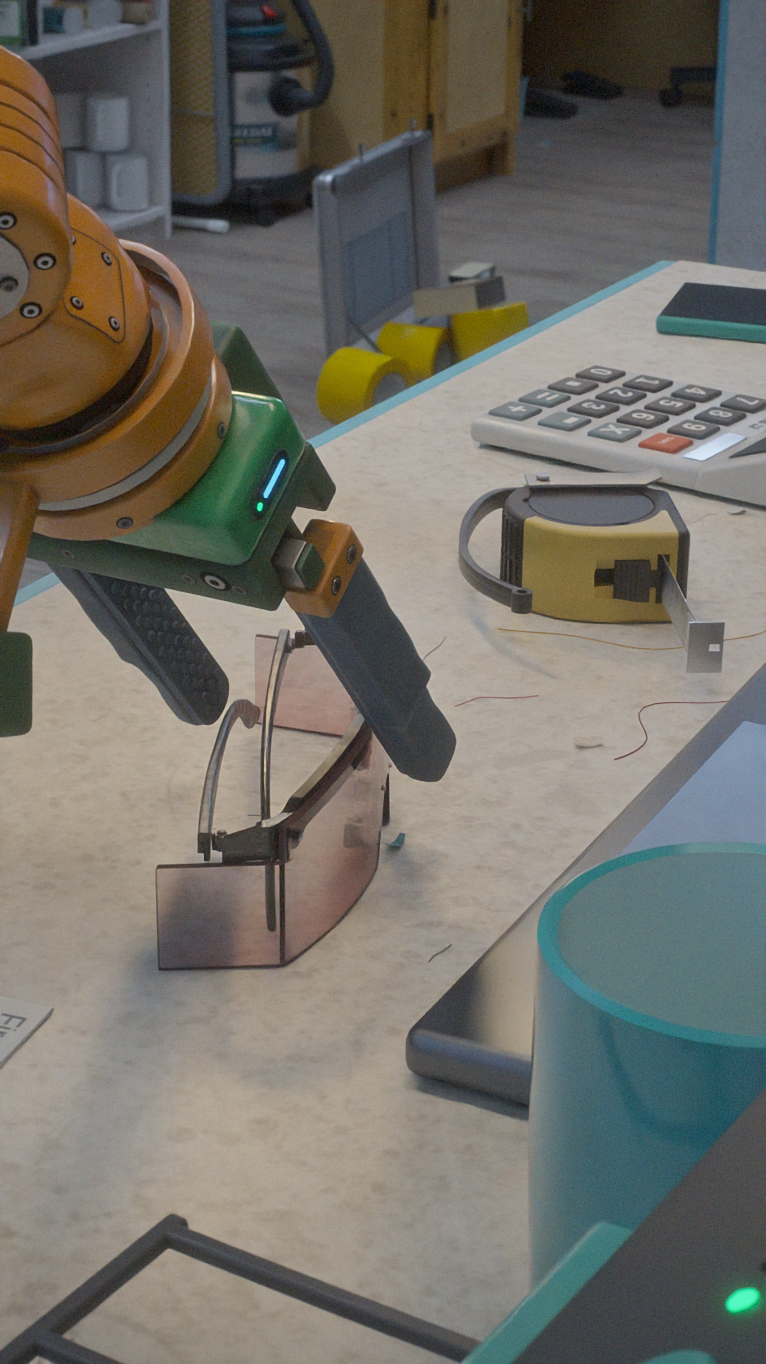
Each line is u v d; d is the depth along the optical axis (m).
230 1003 0.651
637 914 0.523
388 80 5.517
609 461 1.045
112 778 0.775
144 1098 0.609
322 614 0.630
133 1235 0.556
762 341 1.245
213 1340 0.522
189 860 0.725
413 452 1.076
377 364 3.992
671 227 5.479
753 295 1.295
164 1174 0.579
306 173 5.475
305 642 0.793
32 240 0.525
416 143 4.432
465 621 0.898
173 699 0.734
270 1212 0.566
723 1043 0.452
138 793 0.765
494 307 4.205
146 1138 0.593
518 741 0.804
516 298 4.883
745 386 1.176
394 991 0.658
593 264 5.151
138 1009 0.648
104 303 0.563
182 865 0.656
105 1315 0.529
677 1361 0.317
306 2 5.199
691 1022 0.538
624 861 0.517
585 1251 0.392
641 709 0.827
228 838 0.654
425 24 5.441
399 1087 0.615
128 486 0.587
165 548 0.613
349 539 0.631
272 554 0.615
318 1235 0.558
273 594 0.619
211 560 0.608
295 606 0.633
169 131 5.350
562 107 6.633
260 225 5.436
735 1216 0.369
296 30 5.595
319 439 1.093
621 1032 0.461
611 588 0.894
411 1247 0.554
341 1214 0.565
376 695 0.669
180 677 0.727
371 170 4.275
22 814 0.751
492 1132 0.597
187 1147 0.589
